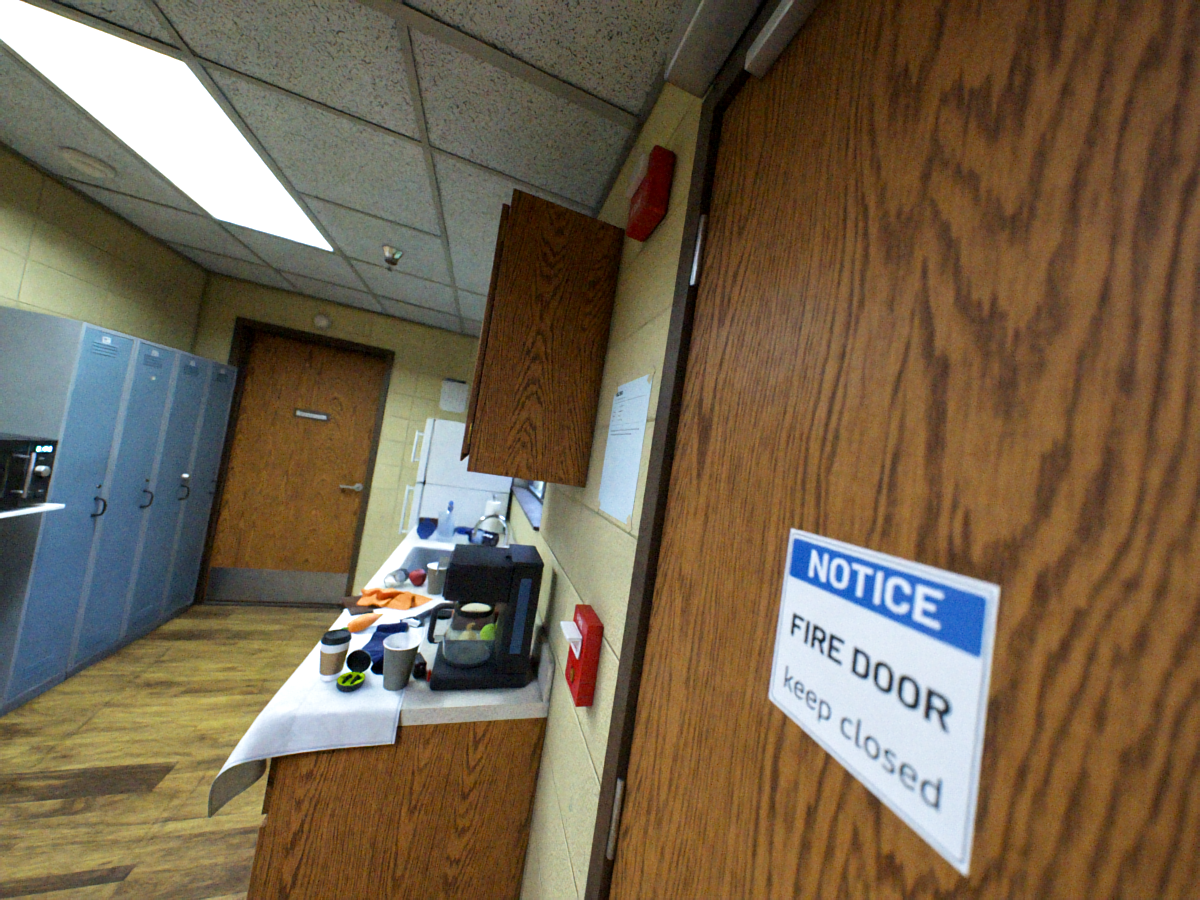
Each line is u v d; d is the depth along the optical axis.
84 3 0.972
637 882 0.501
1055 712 0.184
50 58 1.158
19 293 1.799
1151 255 0.178
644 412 0.717
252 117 1.265
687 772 0.439
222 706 2.010
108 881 1.234
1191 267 0.167
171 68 1.123
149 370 2.189
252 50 1.024
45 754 1.608
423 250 1.998
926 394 0.261
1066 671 0.183
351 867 0.879
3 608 1.730
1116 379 0.182
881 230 0.313
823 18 0.422
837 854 0.269
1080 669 0.179
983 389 0.231
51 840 1.317
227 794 0.787
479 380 0.961
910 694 0.242
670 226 0.743
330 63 1.024
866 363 0.307
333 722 0.856
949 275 0.259
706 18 0.541
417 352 3.354
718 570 0.444
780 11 0.451
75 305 2.041
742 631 0.391
